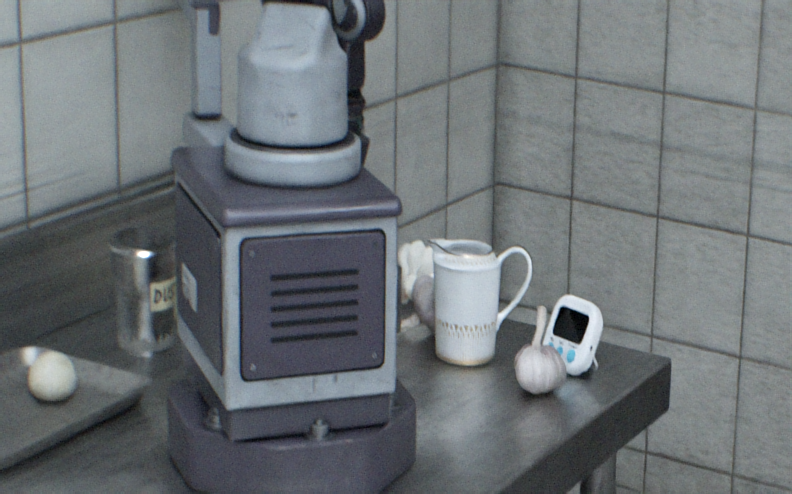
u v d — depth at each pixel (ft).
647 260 9.437
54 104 6.556
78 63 6.639
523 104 9.557
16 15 6.320
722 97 9.070
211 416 5.424
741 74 9.001
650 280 9.454
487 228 9.701
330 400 5.417
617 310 9.574
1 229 6.404
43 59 6.472
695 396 9.483
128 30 6.862
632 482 9.752
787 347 9.202
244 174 5.346
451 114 9.175
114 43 6.801
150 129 7.062
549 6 9.373
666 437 9.607
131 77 6.916
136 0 6.879
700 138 9.167
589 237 9.554
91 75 6.712
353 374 5.414
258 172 5.321
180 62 7.169
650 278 9.451
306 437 5.404
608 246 9.517
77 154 6.705
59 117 6.589
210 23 5.938
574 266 9.629
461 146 9.316
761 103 8.988
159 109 7.094
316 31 5.346
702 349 9.409
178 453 5.550
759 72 8.959
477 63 9.342
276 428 5.364
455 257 6.458
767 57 8.925
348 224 5.292
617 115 9.337
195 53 5.949
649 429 9.640
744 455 9.433
